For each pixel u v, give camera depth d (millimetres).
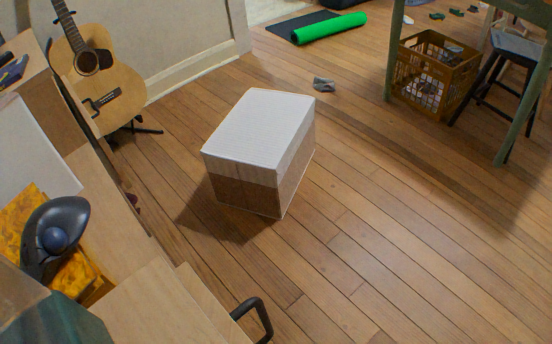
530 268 935
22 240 299
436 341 842
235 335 216
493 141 1300
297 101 1102
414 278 962
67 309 135
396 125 1384
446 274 958
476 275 945
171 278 217
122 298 210
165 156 1370
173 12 1429
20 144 416
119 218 511
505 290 903
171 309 204
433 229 1058
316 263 1020
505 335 821
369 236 1062
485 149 1271
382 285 958
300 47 1887
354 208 1133
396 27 1170
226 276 1014
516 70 1348
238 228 1125
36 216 300
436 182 1178
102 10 1178
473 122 1381
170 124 1507
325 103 1506
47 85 510
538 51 958
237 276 1012
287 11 2306
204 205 1189
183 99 1631
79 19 1130
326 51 1836
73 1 1056
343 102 1504
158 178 1293
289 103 1097
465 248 1005
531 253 966
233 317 286
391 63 1317
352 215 1116
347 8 2301
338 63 1737
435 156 1259
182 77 1700
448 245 1018
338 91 1563
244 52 1880
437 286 939
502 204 1097
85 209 348
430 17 2163
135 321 200
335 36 1966
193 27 1563
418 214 1100
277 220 1126
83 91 1152
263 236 1092
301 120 1037
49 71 497
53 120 562
